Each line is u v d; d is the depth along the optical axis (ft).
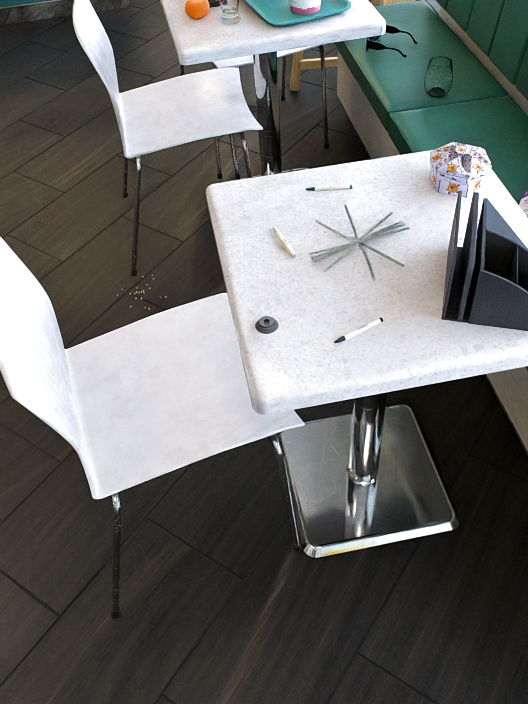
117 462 4.474
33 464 6.229
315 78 10.746
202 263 7.949
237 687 4.870
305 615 5.185
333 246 4.137
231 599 5.299
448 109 7.093
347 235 4.198
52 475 6.140
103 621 5.238
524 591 5.211
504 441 6.115
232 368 4.897
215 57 6.093
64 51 11.917
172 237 8.306
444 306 3.612
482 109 7.059
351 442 5.516
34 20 12.882
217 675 4.932
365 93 7.848
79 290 7.758
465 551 5.452
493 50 7.500
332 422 6.244
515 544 5.467
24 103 10.740
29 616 5.293
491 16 7.478
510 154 6.522
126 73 11.216
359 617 5.152
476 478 5.884
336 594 5.280
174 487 5.990
